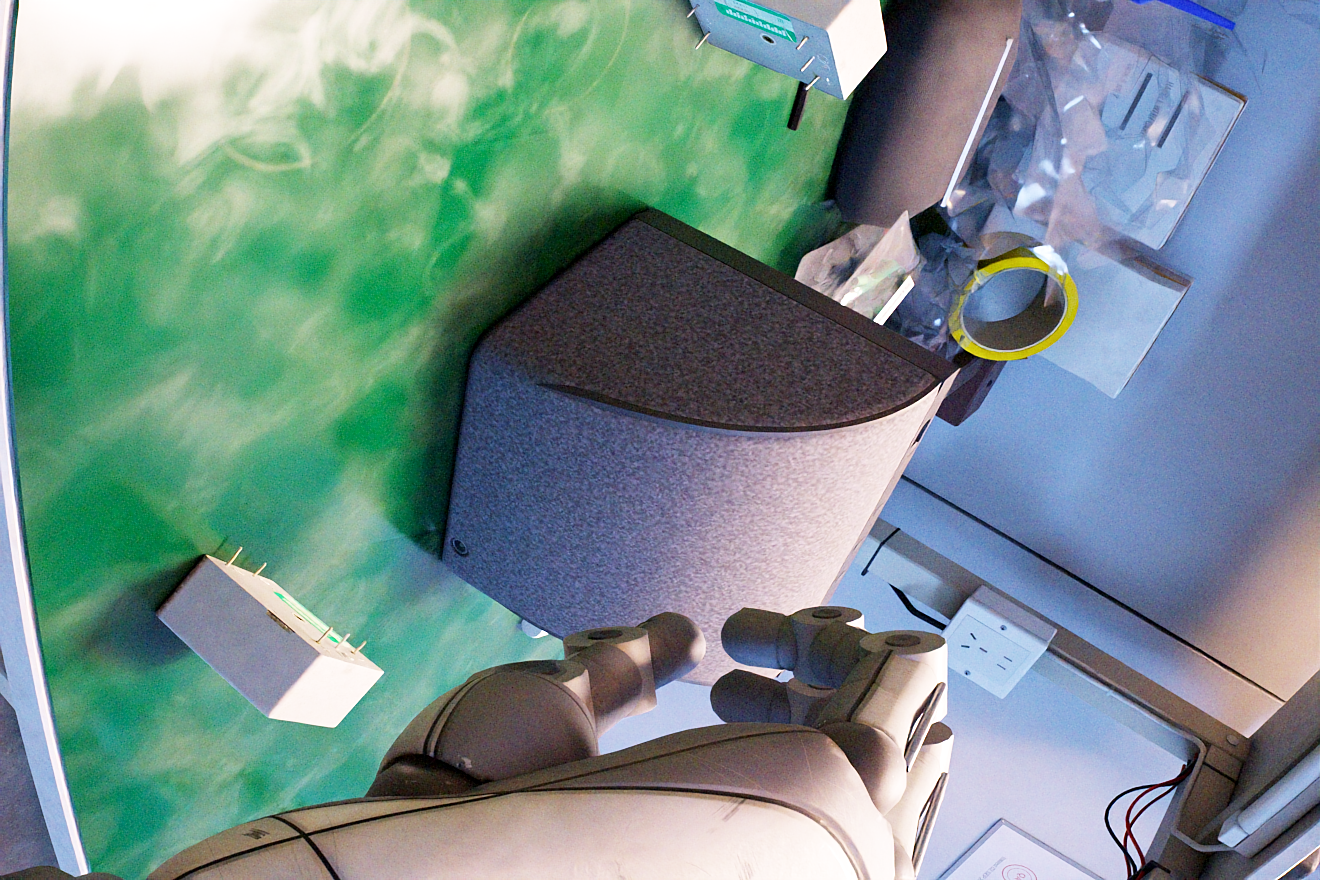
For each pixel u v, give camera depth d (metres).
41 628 0.296
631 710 0.228
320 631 0.354
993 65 0.502
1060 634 1.009
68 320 0.243
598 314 0.396
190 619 0.333
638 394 0.376
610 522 0.410
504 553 0.448
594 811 0.144
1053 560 1.052
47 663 0.307
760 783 0.154
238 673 0.323
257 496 0.346
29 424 0.251
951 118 0.515
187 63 0.225
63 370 0.251
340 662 0.332
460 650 0.562
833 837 0.155
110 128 0.220
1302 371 0.849
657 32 0.360
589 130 0.366
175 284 0.264
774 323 0.392
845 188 0.558
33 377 0.244
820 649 0.231
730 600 0.431
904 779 0.169
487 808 0.142
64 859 0.404
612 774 0.151
